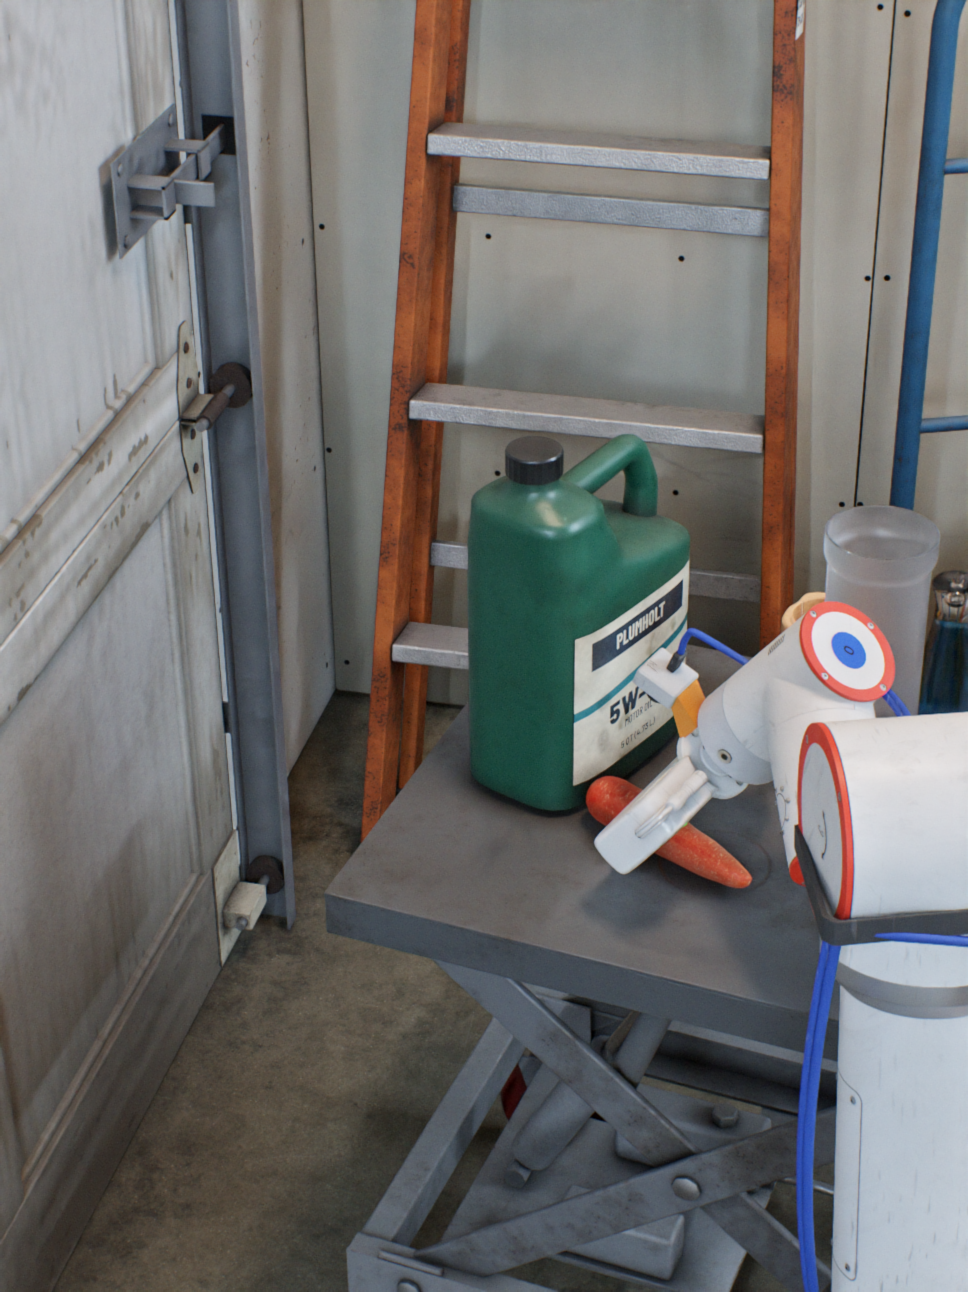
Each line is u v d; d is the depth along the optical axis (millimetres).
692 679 1836
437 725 3169
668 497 2960
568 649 1885
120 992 2462
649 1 2650
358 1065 2611
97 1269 2365
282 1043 2643
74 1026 2345
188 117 2317
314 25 2756
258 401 2461
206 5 2268
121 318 2248
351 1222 2415
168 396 2357
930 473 2861
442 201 2683
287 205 2783
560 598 1861
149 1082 2543
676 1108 2259
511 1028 1955
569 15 2680
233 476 2529
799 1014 1766
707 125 2707
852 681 1709
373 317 2930
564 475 1902
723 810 1975
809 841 1335
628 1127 1959
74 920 2312
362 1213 2425
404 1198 2185
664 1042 2404
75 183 2106
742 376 2854
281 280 2794
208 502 2634
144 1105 2536
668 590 1962
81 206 2125
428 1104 2559
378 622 2768
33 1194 2255
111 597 2307
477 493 1884
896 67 2623
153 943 2535
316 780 3065
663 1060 2405
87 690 2275
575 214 2668
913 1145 1331
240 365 2452
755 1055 2367
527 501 1846
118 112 2183
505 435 2970
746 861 1916
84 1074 2369
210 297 2427
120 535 2275
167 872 2561
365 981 2730
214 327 2443
